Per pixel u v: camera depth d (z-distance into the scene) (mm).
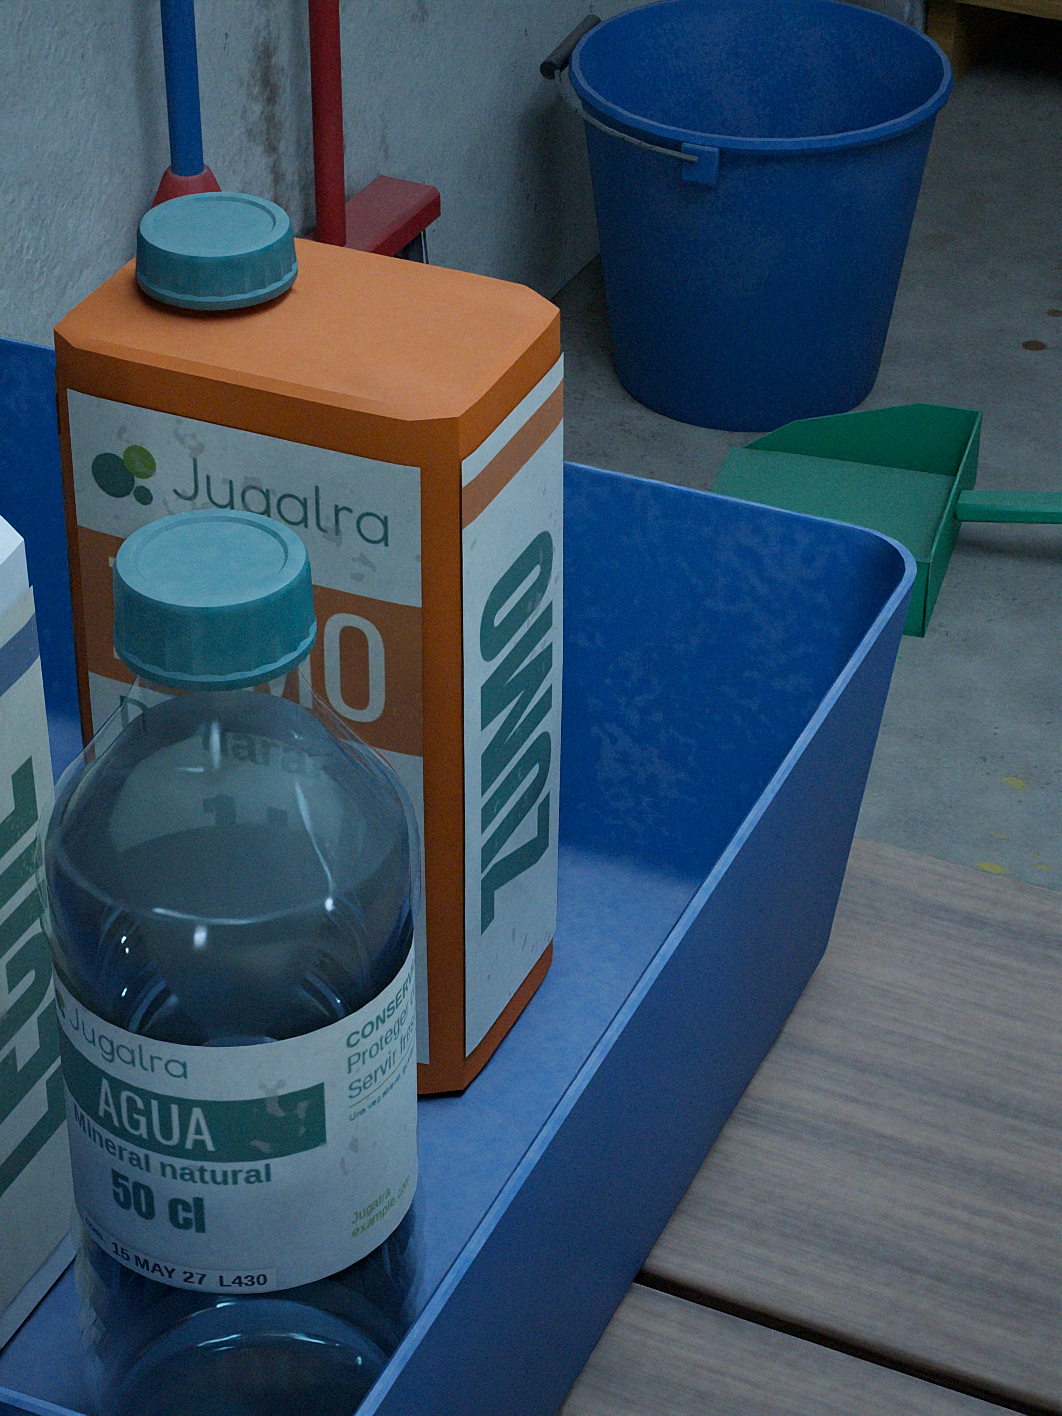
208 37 2189
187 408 669
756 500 2561
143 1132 572
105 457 684
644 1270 710
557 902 812
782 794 675
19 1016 649
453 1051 741
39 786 634
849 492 2572
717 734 794
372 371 661
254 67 2257
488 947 736
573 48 2633
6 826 625
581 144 2824
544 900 766
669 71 2727
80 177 2084
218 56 2208
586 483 779
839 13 2703
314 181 2383
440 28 2511
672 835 812
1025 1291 703
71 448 687
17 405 837
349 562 671
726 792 800
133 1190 582
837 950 801
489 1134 740
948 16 3203
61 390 687
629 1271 689
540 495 699
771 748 789
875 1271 708
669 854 814
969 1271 708
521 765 728
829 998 786
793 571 766
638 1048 624
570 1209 614
